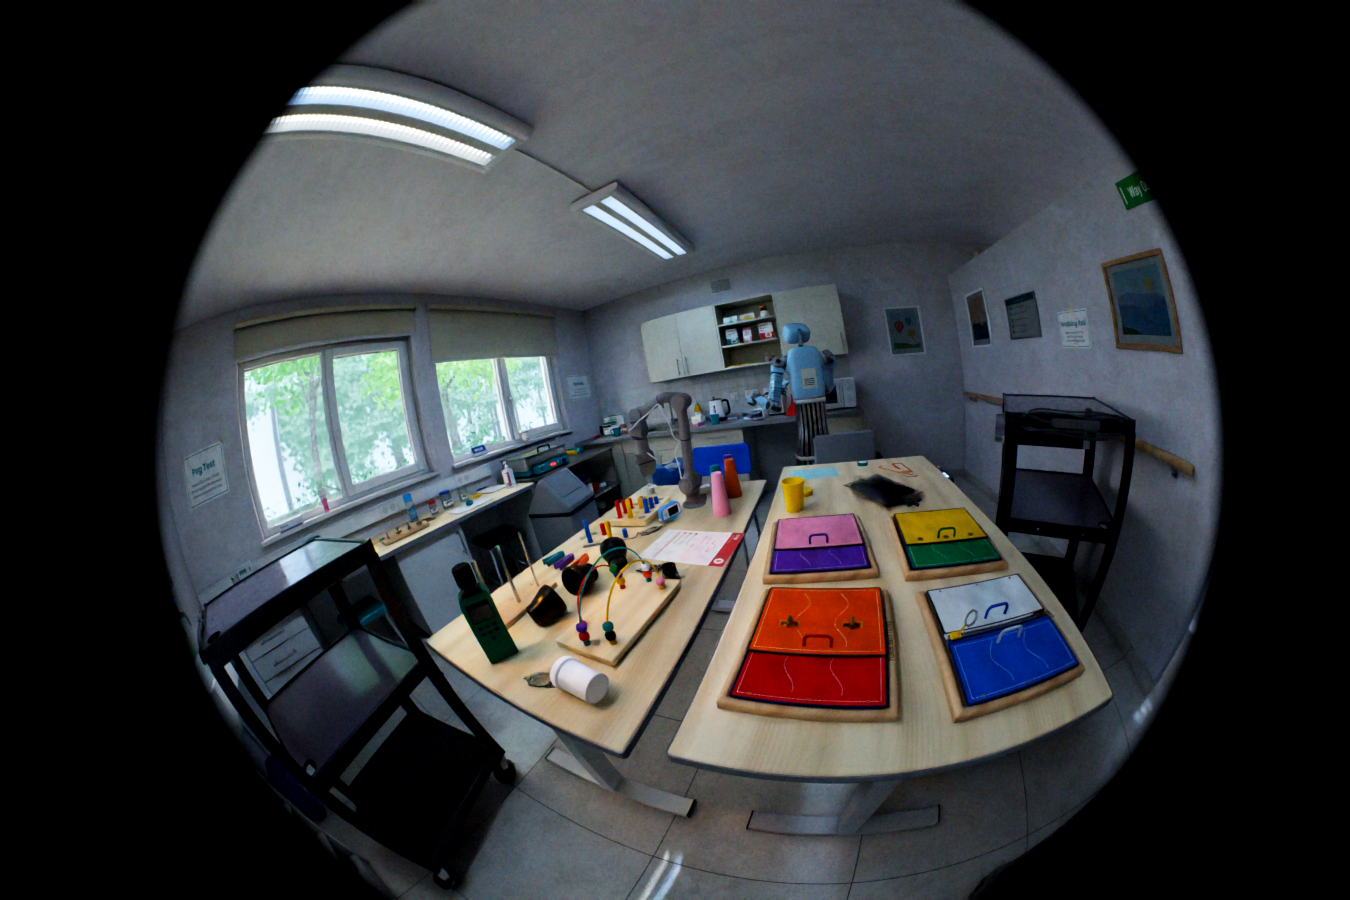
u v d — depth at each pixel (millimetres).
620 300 3654
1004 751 150
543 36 309
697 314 3077
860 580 623
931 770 193
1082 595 756
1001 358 1732
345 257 904
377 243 996
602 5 234
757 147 1180
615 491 3639
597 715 454
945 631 380
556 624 736
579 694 464
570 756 861
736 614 615
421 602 1374
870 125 871
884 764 231
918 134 827
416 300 1819
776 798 653
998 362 1792
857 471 1304
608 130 932
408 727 710
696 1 258
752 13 306
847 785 623
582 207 1469
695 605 759
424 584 1421
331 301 1125
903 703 310
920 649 391
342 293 1188
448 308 2082
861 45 359
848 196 1668
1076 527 559
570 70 517
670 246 2307
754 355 3271
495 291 2422
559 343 3464
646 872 407
